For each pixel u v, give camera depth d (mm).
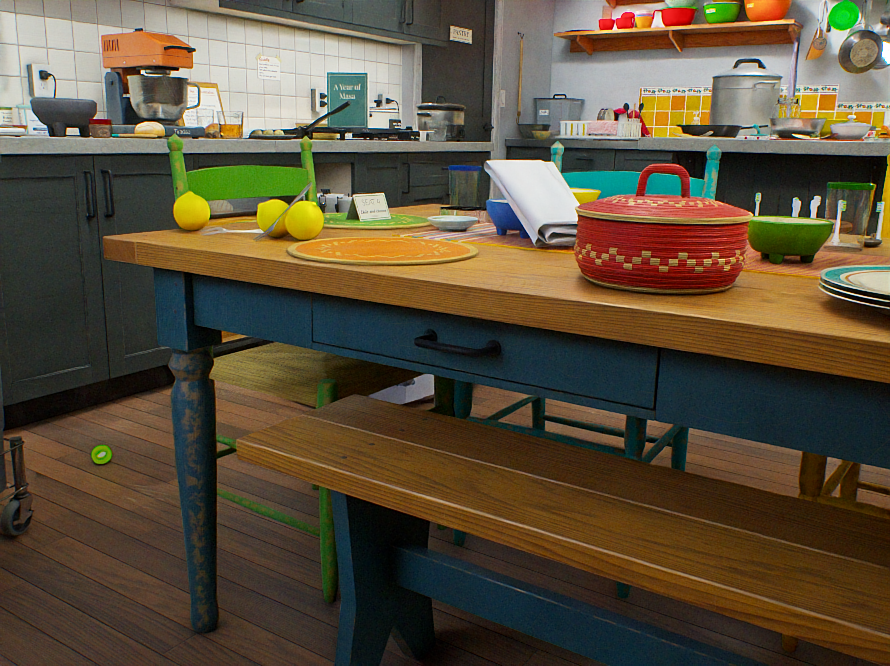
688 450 2542
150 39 2933
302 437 1329
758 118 3844
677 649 1105
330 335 1233
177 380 1451
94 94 3281
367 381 1675
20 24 3000
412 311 1139
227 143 3050
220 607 1651
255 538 1937
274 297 1286
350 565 1284
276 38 4036
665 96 6004
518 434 1362
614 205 992
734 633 1598
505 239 1450
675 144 3294
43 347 2590
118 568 1790
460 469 1214
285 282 1181
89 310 2698
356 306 1194
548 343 1030
